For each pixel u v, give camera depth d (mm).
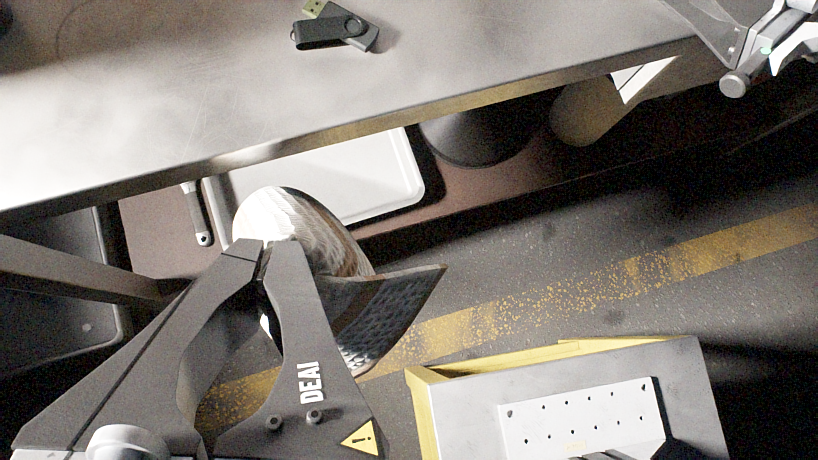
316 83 379
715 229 1258
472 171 1010
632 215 1249
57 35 371
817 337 1226
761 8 271
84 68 368
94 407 135
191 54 376
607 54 401
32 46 368
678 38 408
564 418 677
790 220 1275
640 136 1050
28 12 373
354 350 286
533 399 679
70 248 1043
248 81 375
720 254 1245
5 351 999
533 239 1220
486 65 391
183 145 363
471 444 673
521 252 1212
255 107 372
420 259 1192
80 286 668
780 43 267
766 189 1287
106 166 356
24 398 1078
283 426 136
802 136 1321
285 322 161
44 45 369
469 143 970
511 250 1211
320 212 358
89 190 355
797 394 1197
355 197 980
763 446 1170
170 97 369
